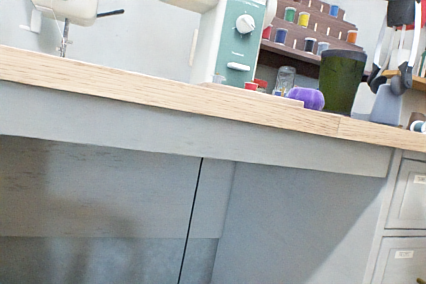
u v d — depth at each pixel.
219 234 1.050
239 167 1.004
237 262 0.936
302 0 1.067
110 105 0.344
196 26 0.958
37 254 0.888
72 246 0.921
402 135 0.475
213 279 1.066
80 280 0.945
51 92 0.320
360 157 0.497
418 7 0.567
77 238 0.922
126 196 0.912
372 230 0.536
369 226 0.543
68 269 0.926
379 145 0.509
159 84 0.325
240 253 0.927
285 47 0.865
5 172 0.787
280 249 0.759
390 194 0.530
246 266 0.887
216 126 0.395
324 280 0.619
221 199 1.032
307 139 0.452
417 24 0.565
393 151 0.521
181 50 0.952
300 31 0.925
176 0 0.617
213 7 0.618
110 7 0.861
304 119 0.401
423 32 1.330
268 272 0.790
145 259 1.013
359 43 1.207
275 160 0.436
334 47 0.981
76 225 0.872
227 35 0.602
